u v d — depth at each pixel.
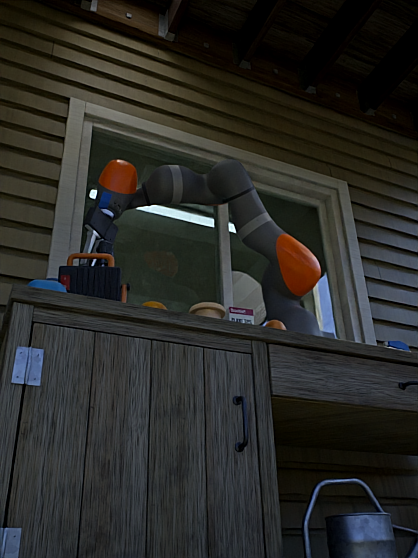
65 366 1.176
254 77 2.878
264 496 1.240
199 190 1.964
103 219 1.777
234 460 1.245
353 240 2.659
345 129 3.072
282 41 2.947
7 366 1.126
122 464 1.135
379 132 3.199
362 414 1.550
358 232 2.713
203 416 1.261
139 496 1.121
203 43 2.773
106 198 1.785
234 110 2.727
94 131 2.334
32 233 1.951
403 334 2.526
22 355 1.145
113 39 2.578
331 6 2.776
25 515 1.018
